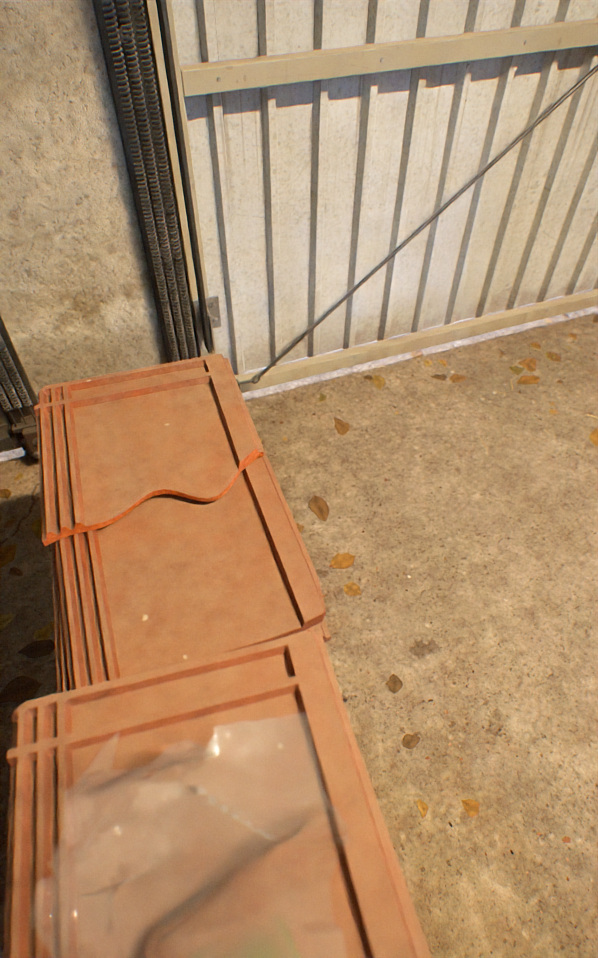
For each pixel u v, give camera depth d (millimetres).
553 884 888
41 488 688
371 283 1520
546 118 1357
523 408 1553
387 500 1357
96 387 799
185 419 762
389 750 1010
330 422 1520
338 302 1425
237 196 1235
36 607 1184
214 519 685
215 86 1031
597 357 1688
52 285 1165
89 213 1093
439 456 1444
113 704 487
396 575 1230
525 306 1748
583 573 1232
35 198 1043
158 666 572
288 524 667
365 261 1465
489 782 978
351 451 1455
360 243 1397
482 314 1714
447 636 1143
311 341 1571
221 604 614
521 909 868
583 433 1494
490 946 841
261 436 1489
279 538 655
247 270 1368
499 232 1540
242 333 1491
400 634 1146
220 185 1186
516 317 1730
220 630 595
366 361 1643
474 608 1181
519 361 1677
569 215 1577
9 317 1181
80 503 666
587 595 1199
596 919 860
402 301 1600
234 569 642
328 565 1246
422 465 1425
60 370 1308
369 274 1399
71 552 654
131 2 890
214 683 498
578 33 1189
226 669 505
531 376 1632
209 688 495
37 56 904
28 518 1326
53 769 455
